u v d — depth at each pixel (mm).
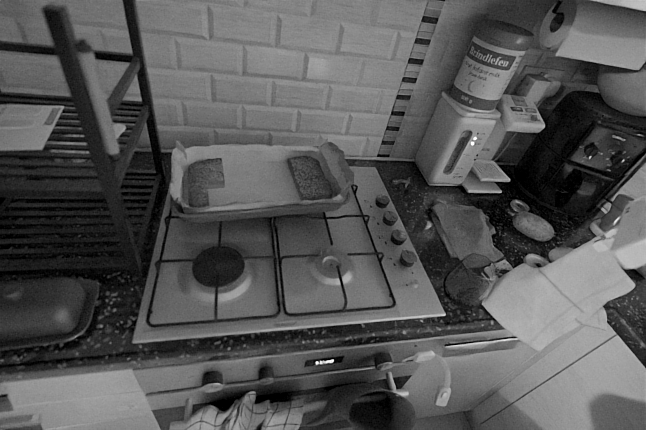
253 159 899
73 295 558
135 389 663
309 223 838
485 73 834
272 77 877
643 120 902
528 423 1054
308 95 925
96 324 576
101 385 626
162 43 776
